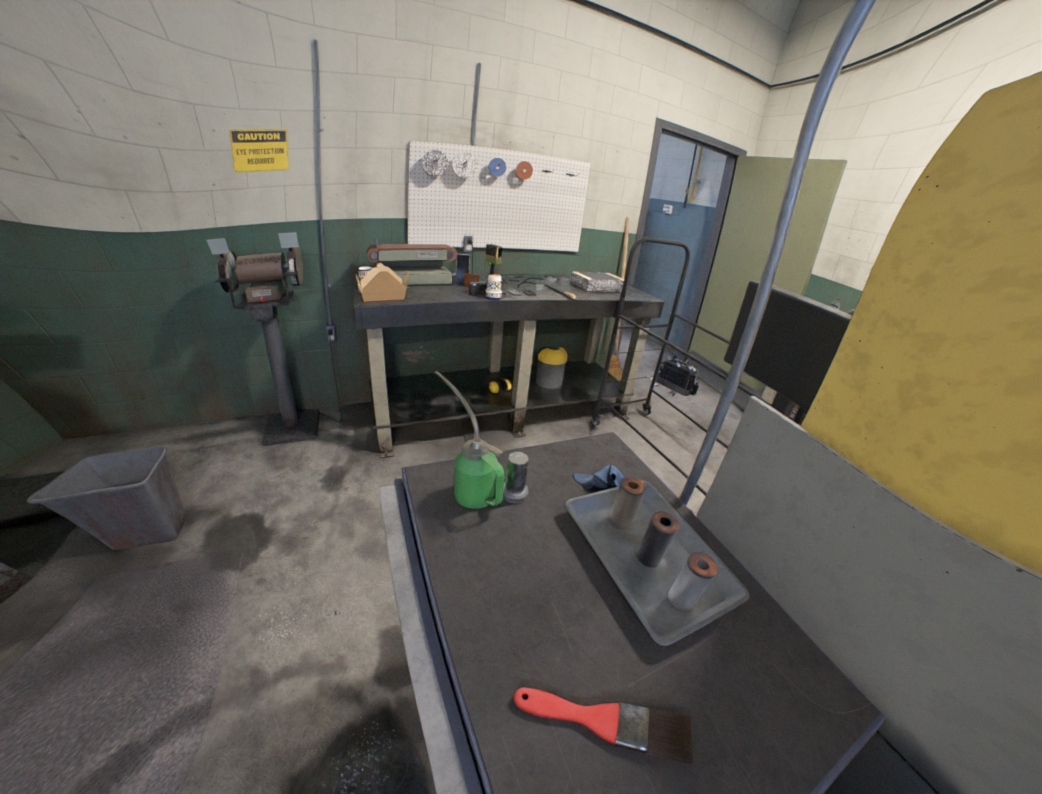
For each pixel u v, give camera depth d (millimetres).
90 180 1419
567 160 2271
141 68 1326
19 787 829
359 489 1891
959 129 384
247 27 1369
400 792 846
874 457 495
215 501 1656
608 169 2422
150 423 2038
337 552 1541
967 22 1688
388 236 2142
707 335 3368
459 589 540
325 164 1801
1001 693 376
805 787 337
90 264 1548
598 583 570
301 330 2207
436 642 488
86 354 1715
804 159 435
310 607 1298
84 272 1554
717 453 2485
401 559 608
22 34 1244
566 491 751
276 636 1170
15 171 1358
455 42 1698
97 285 1597
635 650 475
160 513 1319
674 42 2071
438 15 1598
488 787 325
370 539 1630
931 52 1761
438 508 678
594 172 2400
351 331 2342
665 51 2087
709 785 333
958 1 1712
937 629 406
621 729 370
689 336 3631
